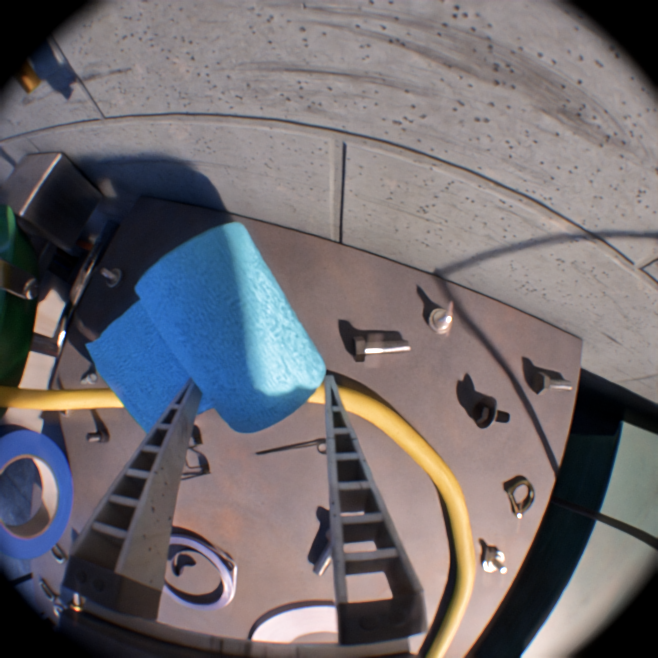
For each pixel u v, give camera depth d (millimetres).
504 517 195
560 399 217
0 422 378
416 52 82
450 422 217
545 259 166
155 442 103
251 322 105
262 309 109
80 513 195
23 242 206
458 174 138
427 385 224
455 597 169
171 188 253
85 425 217
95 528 62
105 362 155
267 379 109
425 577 185
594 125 71
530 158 106
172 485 96
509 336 232
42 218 223
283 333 115
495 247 181
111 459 210
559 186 111
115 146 197
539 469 203
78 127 171
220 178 217
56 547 176
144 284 96
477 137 111
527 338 231
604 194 97
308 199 212
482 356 228
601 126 69
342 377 227
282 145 163
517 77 73
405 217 193
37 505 192
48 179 209
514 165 115
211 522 199
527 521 192
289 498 205
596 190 99
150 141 184
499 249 181
